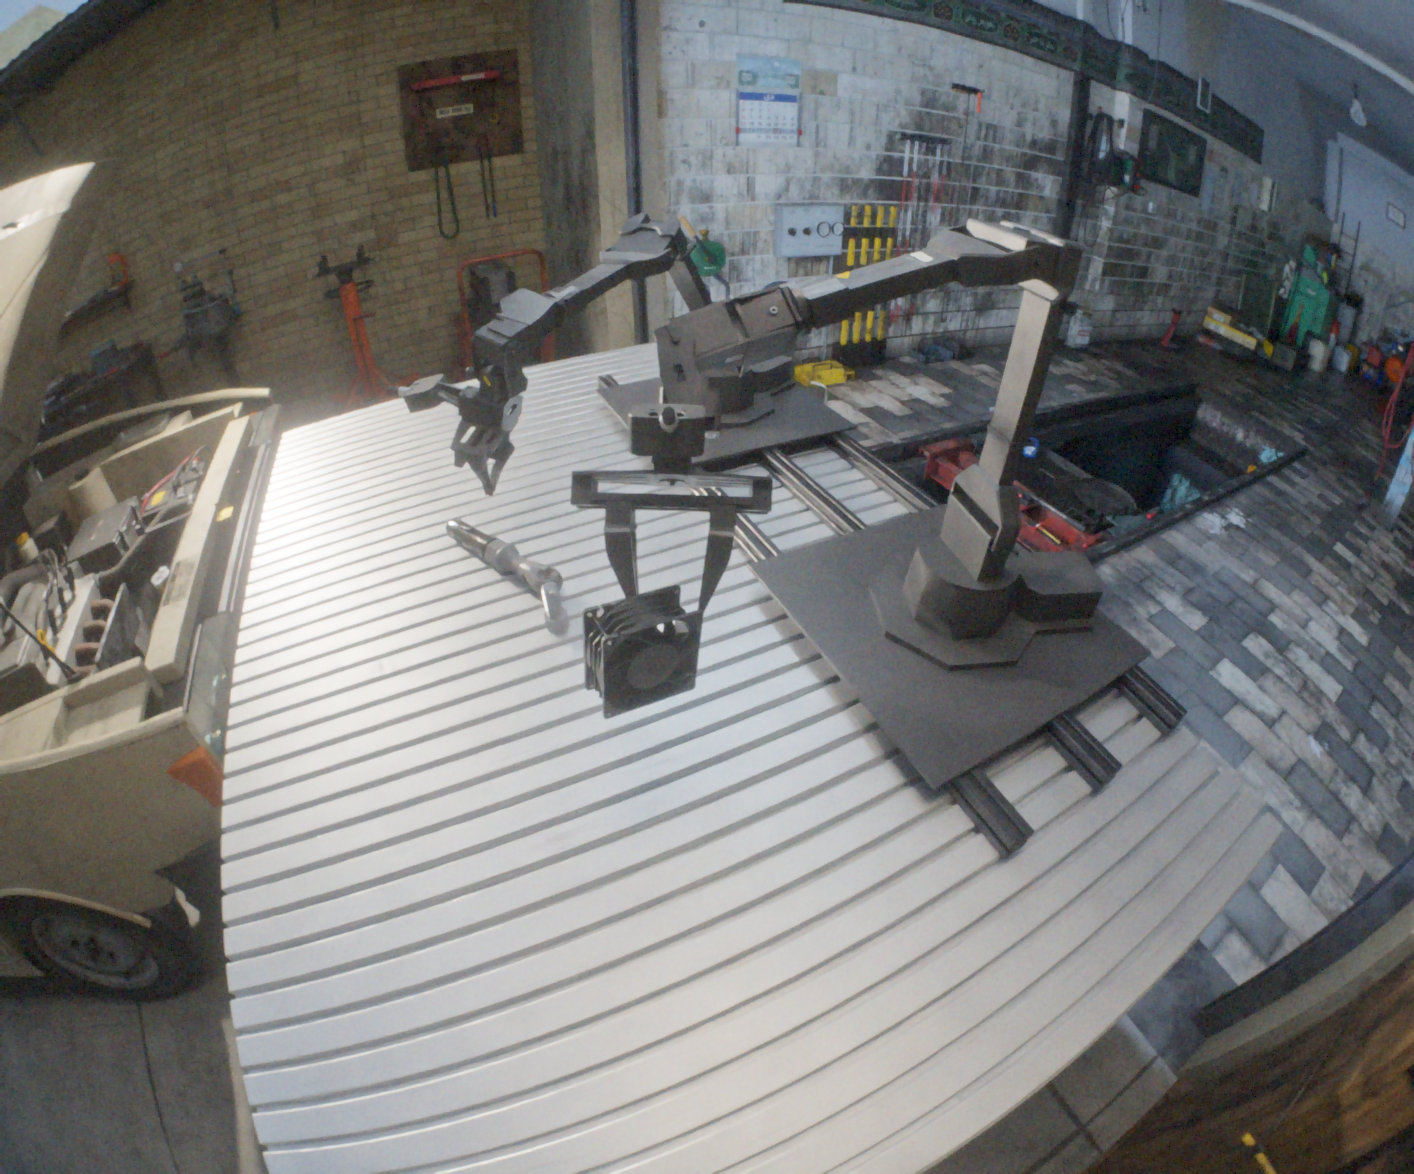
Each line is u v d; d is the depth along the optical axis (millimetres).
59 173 598
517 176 3090
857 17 2353
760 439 1098
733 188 2748
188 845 791
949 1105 394
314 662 740
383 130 2574
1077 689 664
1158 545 2356
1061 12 2631
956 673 687
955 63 2696
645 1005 469
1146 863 531
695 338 464
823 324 474
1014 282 450
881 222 3141
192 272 2468
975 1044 422
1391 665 1769
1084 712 684
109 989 850
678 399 460
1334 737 1547
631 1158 369
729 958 491
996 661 687
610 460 1116
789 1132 379
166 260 2333
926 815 604
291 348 3046
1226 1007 907
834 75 2539
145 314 2427
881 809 601
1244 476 2807
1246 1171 408
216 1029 957
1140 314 4577
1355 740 1522
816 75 2509
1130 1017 1044
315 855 540
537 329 704
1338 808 1342
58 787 591
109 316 2285
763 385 1224
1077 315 4168
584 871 551
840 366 3494
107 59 1167
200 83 1800
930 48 2590
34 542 1227
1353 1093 283
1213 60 3081
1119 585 2153
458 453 691
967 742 615
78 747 611
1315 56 2323
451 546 929
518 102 2797
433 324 3401
